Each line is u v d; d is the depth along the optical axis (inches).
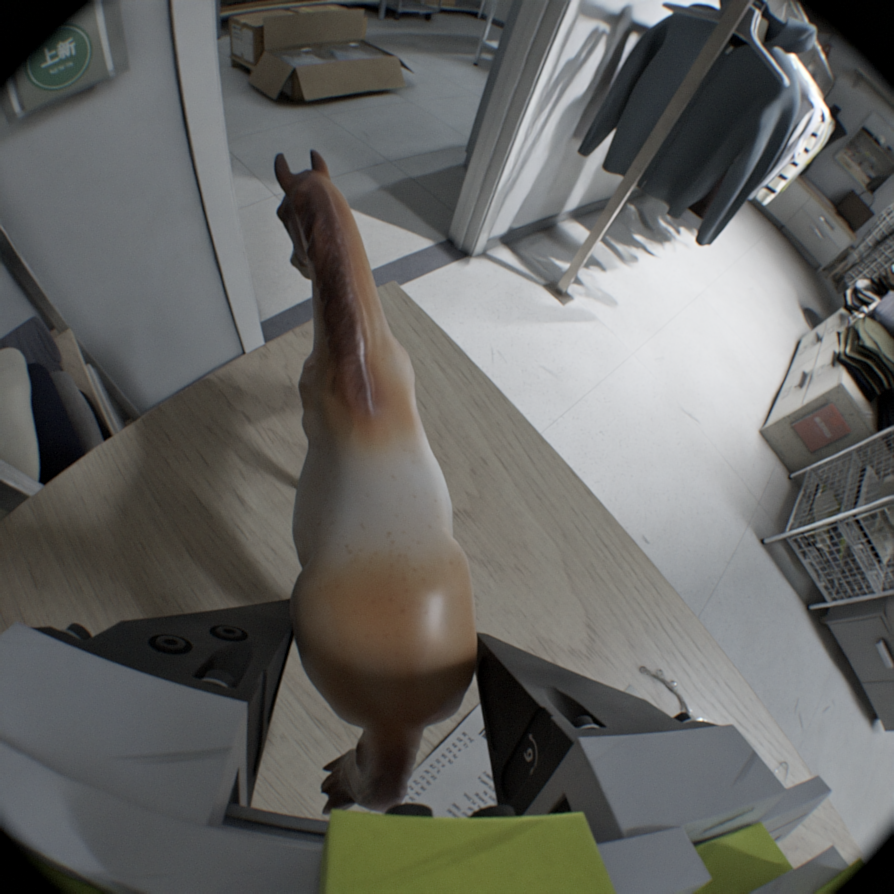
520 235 63.99
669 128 34.13
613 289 65.25
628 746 2.37
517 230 61.84
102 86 13.11
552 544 9.68
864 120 69.27
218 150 21.90
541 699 3.12
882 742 44.18
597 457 50.69
